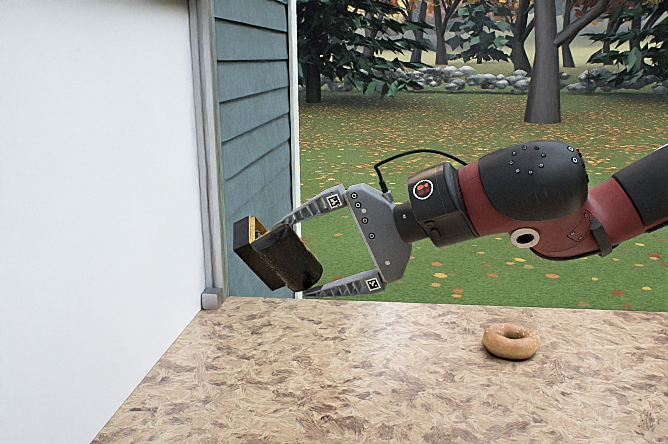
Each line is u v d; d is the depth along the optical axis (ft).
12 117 2.251
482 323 4.133
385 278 2.533
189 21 4.033
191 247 4.172
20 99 2.295
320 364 3.594
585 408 3.128
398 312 4.320
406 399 3.221
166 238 3.731
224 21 5.328
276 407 3.155
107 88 2.957
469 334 3.970
